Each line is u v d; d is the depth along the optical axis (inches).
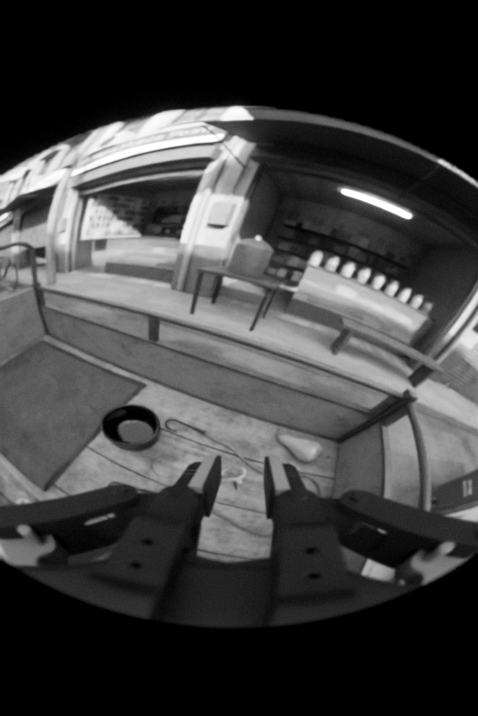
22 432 11.63
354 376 14.15
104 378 20.73
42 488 8.35
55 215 48.07
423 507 5.10
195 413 20.28
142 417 17.24
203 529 10.24
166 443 16.63
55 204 40.12
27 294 16.96
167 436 17.28
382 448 12.90
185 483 2.58
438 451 46.88
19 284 89.87
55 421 14.48
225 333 15.08
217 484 3.16
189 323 15.33
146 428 16.95
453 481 22.93
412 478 36.80
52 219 49.29
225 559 7.74
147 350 19.12
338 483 14.86
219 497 13.21
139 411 16.42
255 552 8.64
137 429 16.63
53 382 18.05
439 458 43.84
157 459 15.05
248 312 92.31
